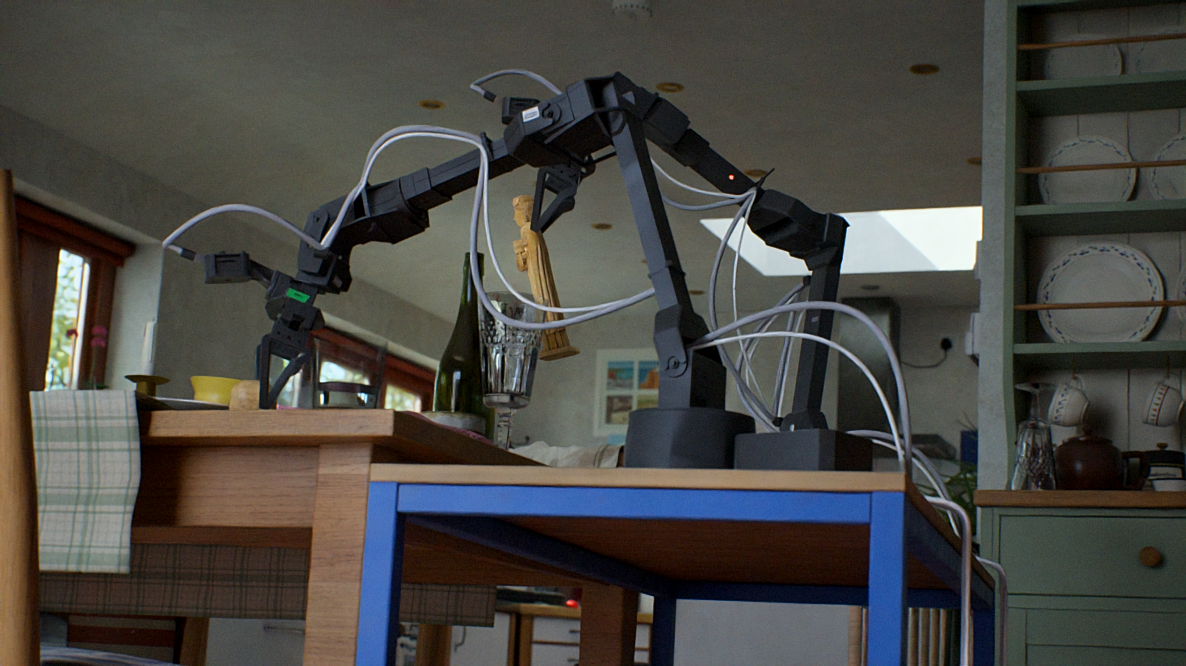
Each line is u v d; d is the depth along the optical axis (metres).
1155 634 3.262
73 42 5.686
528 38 5.514
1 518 1.613
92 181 6.300
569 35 5.472
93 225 6.483
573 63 5.706
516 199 2.379
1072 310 3.834
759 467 1.727
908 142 6.301
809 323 2.480
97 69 5.879
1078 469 3.465
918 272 8.082
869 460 1.729
